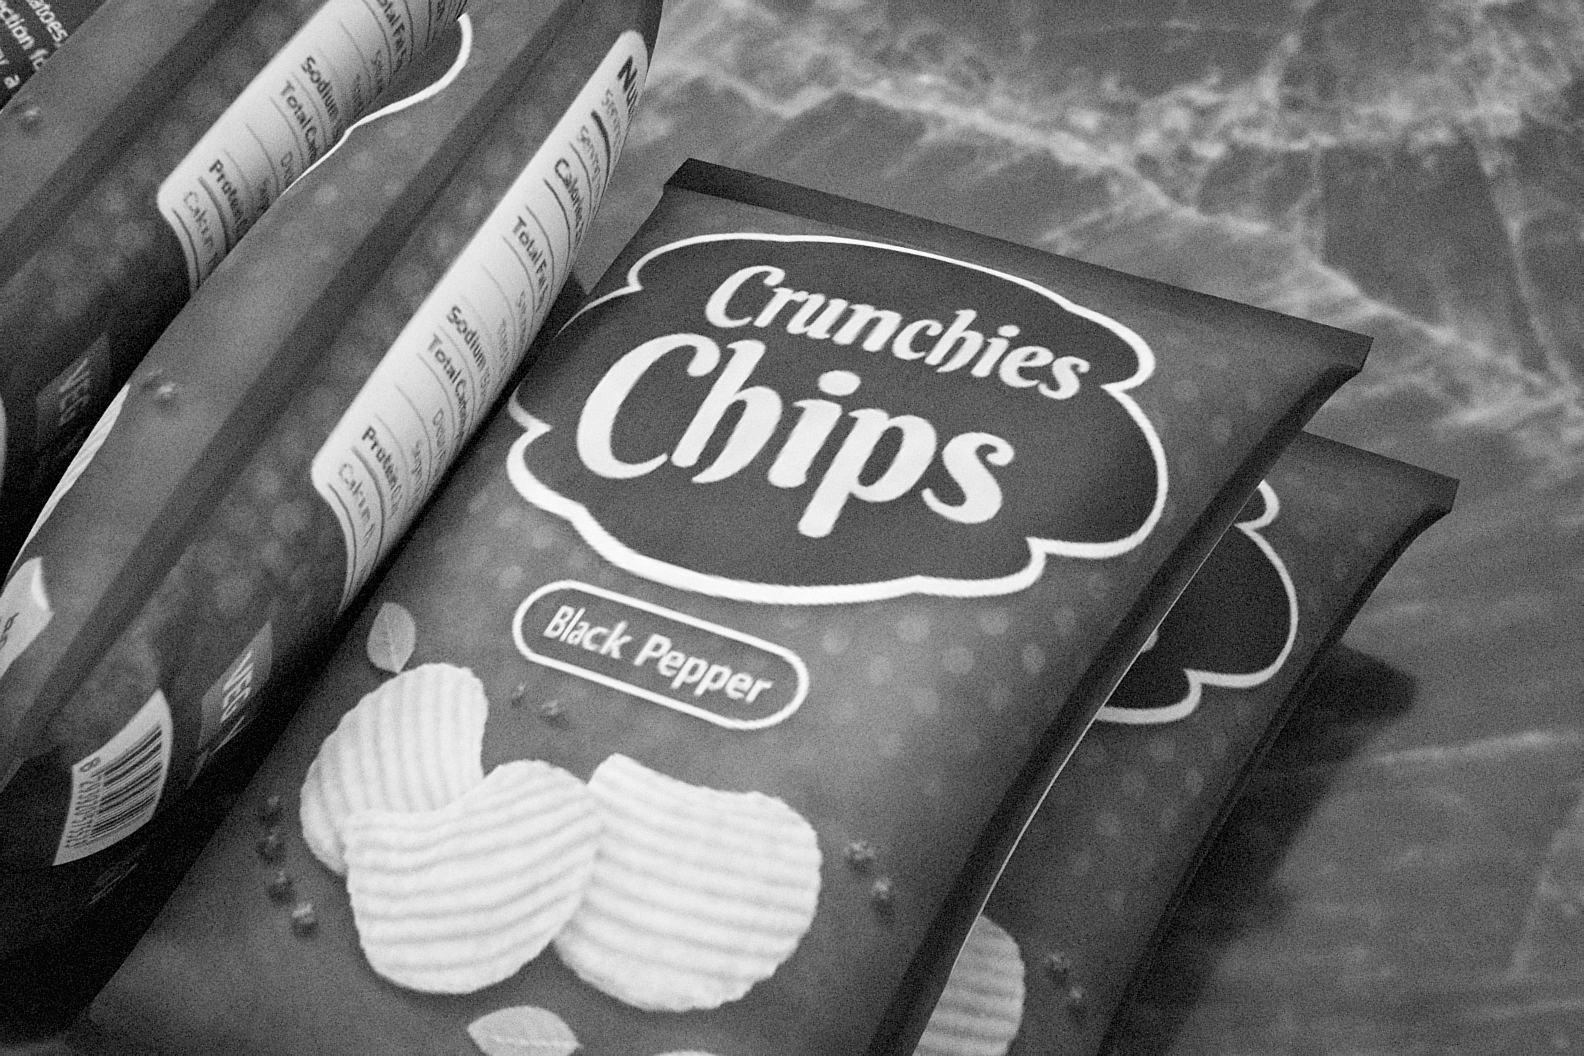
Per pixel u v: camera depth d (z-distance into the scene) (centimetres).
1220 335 48.3
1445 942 52.5
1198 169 60.9
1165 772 49.5
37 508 53.1
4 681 43.8
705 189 54.1
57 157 48.8
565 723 46.0
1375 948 52.5
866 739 44.5
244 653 45.8
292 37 50.7
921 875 44.2
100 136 49.1
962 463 46.9
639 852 44.4
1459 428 57.6
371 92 52.4
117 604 44.4
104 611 44.3
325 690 48.4
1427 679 55.0
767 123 61.9
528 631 47.3
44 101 49.4
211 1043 46.7
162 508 45.3
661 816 44.6
